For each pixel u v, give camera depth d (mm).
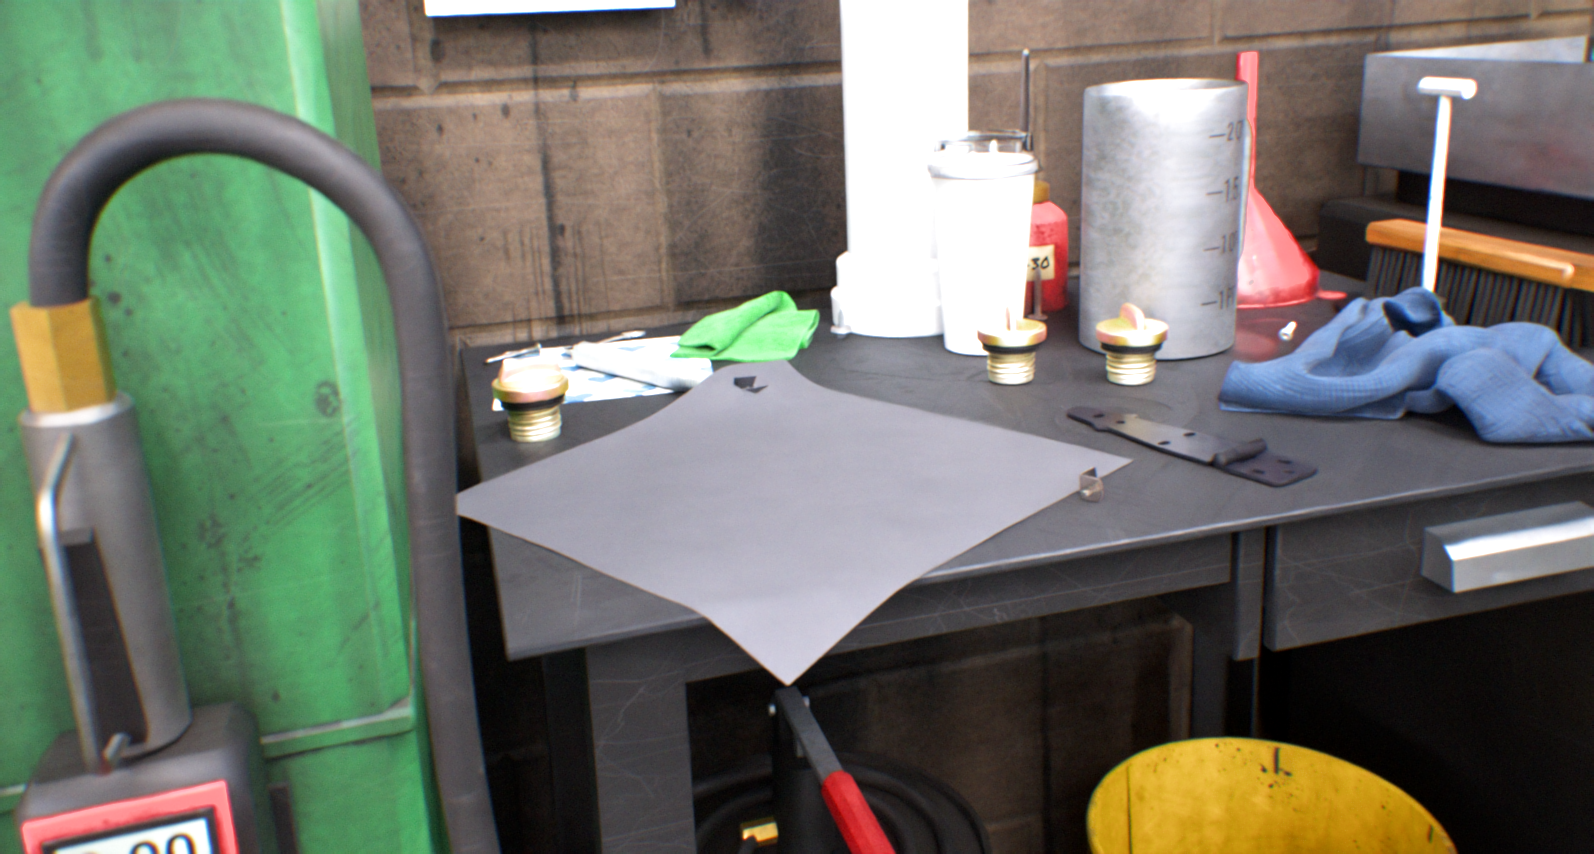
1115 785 1238
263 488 575
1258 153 1460
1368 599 816
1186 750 1280
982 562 695
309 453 577
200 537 572
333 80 600
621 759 702
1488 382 828
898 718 1503
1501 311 1042
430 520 518
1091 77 1379
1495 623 1223
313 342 566
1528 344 869
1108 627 1561
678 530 750
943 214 1056
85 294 495
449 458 517
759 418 935
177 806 521
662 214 1284
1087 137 1042
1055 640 1545
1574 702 1149
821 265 1341
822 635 643
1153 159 999
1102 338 976
